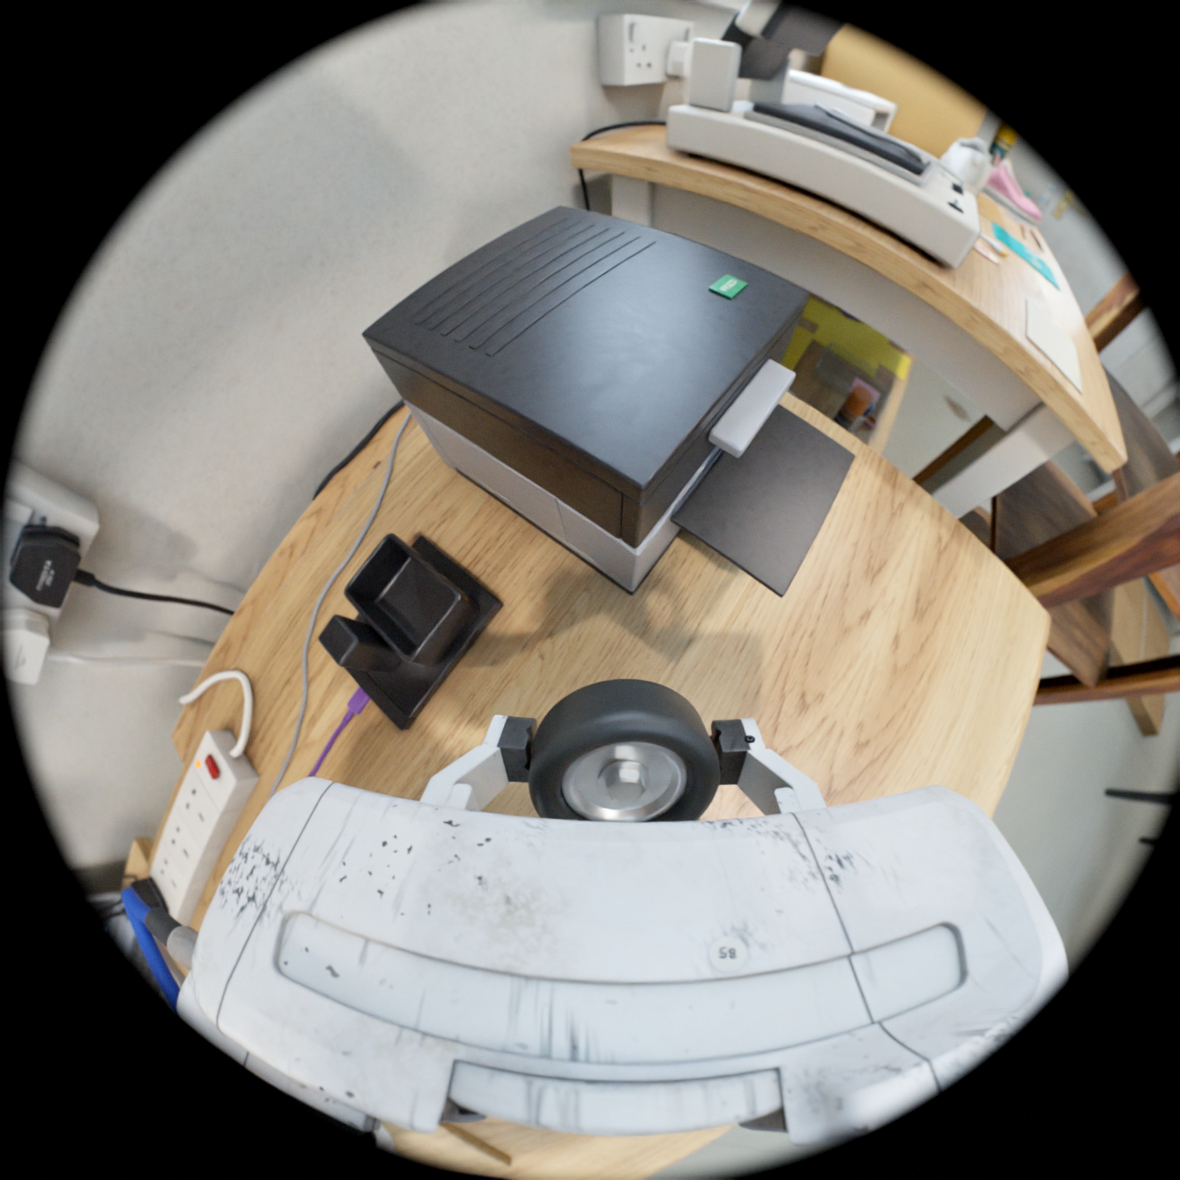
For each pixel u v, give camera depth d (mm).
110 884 176
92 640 159
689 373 153
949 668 256
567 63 178
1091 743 805
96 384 101
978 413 1243
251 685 264
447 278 183
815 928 53
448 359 160
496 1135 132
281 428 265
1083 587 268
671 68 209
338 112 112
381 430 332
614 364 155
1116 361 740
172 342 138
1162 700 699
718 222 288
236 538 278
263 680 266
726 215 276
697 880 67
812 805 88
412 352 164
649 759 114
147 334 118
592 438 144
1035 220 308
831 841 70
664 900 63
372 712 260
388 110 135
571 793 112
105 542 152
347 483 317
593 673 266
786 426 227
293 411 267
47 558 87
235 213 117
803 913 56
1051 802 769
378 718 258
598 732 100
